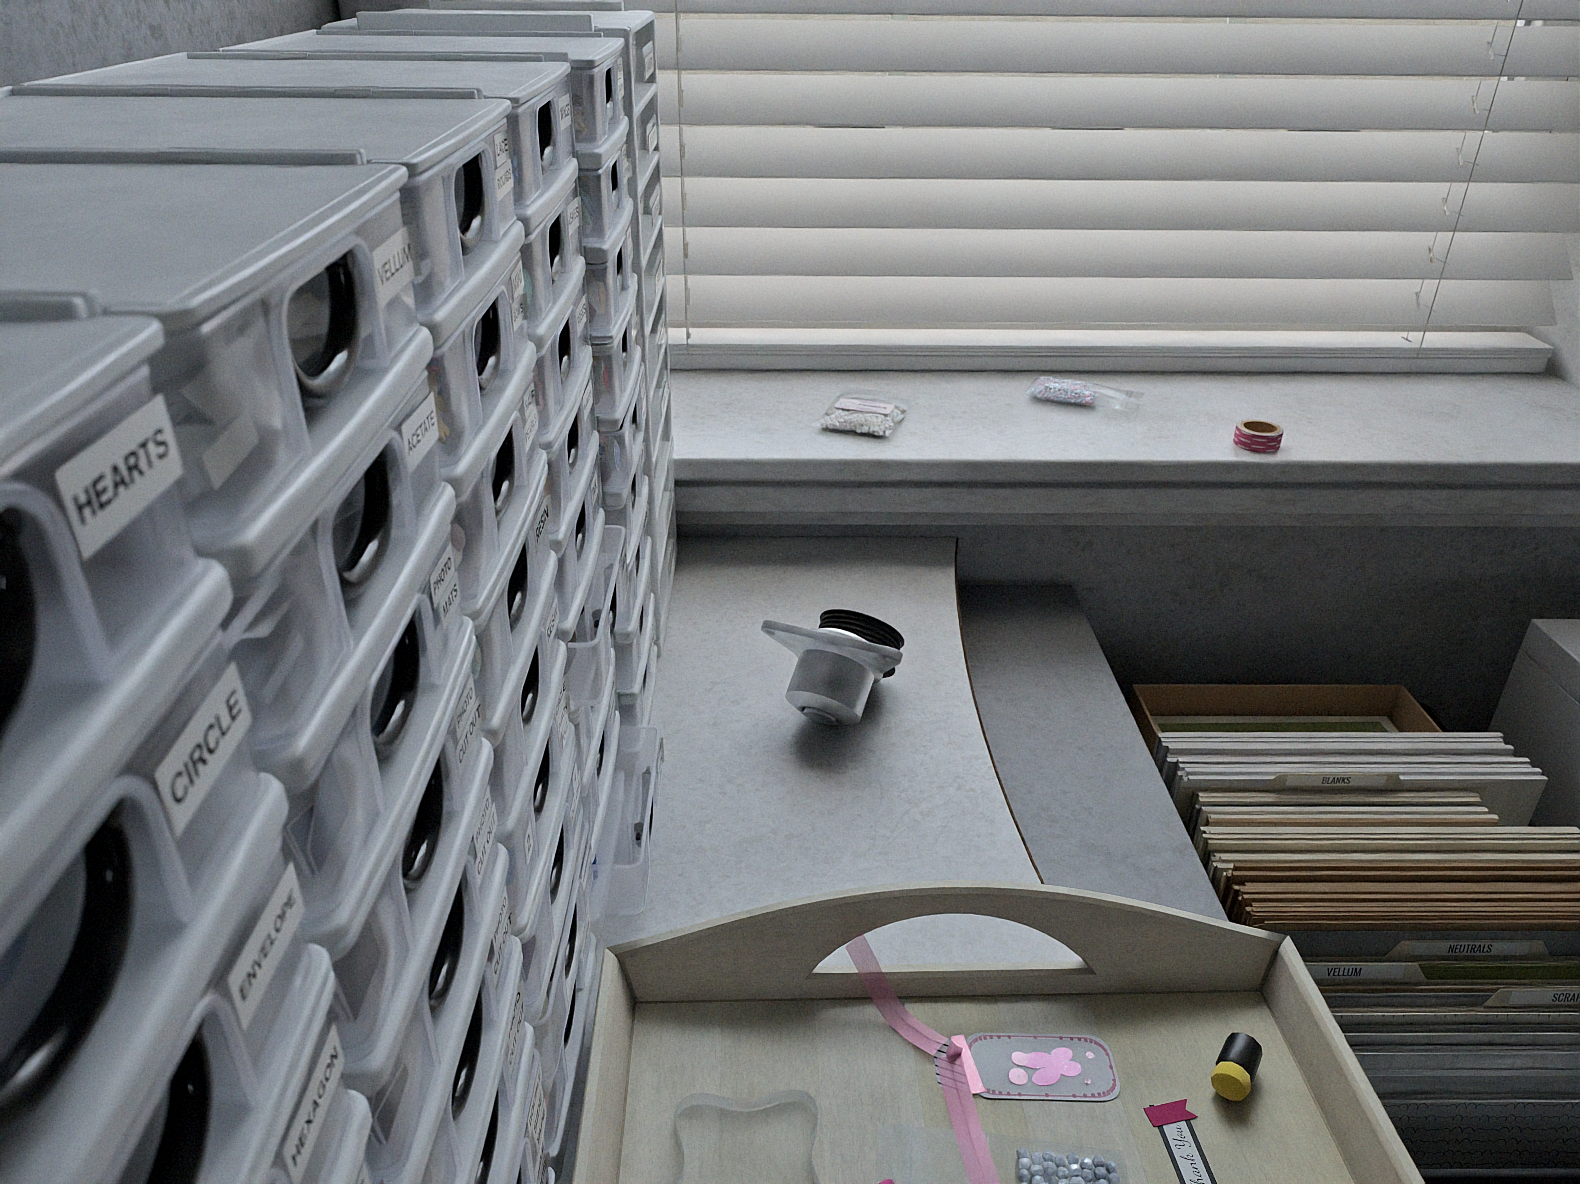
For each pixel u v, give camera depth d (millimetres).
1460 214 1032
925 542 965
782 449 928
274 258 190
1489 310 1091
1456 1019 654
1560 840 758
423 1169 276
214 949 169
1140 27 986
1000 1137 476
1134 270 1063
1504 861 742
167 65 454
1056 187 1049
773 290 1087
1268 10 955
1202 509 947
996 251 1066
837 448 931
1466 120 1001
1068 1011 533
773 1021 527
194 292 169
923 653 815
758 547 955
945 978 538
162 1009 155
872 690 775
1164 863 689
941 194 1046
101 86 375
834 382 1069
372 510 258
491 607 343
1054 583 1001
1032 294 1089
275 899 196
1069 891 535
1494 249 1073
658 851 637
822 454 920
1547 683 884
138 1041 150
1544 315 1090
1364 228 1042
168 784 161
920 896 529
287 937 201
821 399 1029
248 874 181
